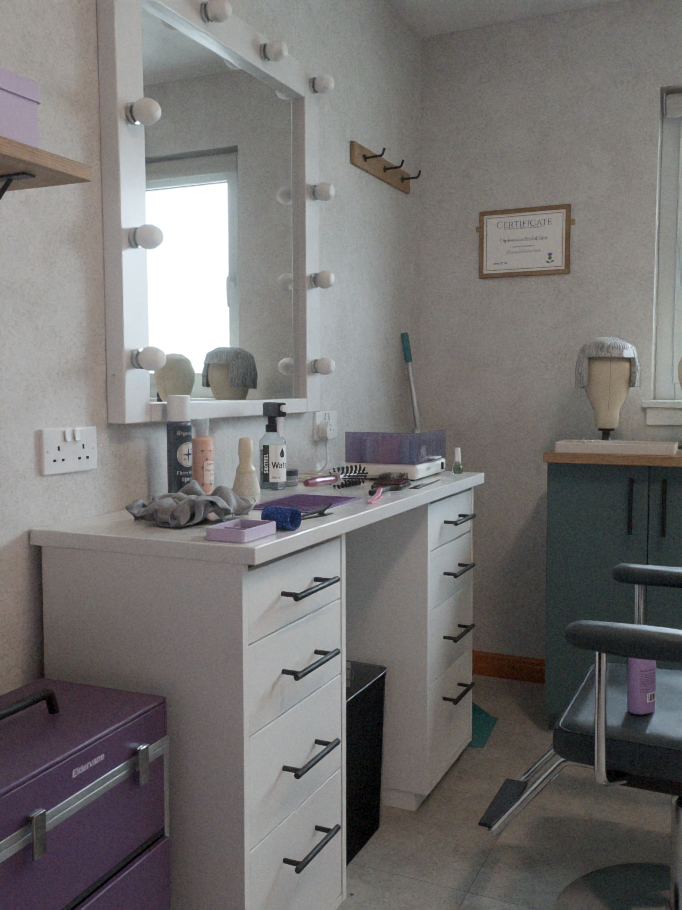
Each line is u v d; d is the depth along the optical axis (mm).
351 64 2805
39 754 1188
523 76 3214
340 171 2755
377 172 2980
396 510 1972
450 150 3344
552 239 3201
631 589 2691
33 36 1594
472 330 3355
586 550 2739
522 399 3293
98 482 1779
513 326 3289
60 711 1343
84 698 1397
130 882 1315
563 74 3156
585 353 2858
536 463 3288
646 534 2662
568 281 3196
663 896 1870
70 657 1603
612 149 3104
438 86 3347
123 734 1305
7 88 1254
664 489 2591
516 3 3072
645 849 2148
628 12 3055
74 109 1691
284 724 1591
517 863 2083
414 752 2317
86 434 1729
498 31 3241
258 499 2009
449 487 2312
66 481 1697
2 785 1098
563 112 3165
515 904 1921
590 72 3118
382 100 3039
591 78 3118
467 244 3341
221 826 1490
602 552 2720
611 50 3085
